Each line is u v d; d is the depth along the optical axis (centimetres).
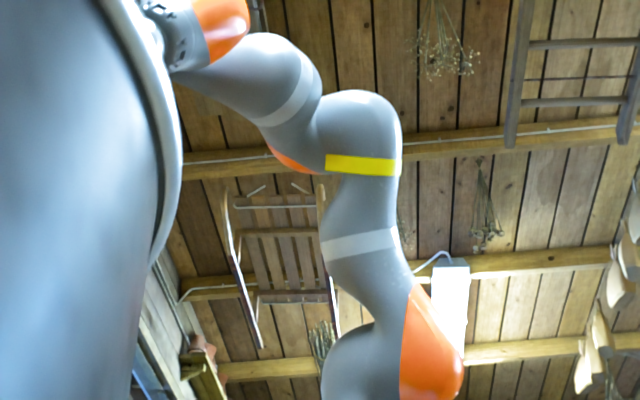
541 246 411.6
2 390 21.5
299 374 486.9
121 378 29.9
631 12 296.8
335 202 158.5
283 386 522.6
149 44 30.9
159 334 380.7
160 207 38.3
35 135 24.5
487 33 301.6
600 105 334.0
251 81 140.4
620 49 310.6
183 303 423.9
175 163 35.9
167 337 393.5
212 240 395.1
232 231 390.4
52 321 24.1
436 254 393.9
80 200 26.4
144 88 32.2
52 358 23.9
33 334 23.1
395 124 157.7
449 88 322.9
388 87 320.9
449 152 336.6
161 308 385.2
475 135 338.8
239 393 527.1
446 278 393.0
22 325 22.7
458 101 331.6
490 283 436.6
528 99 305.4
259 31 267.9
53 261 24.5
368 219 155.9
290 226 389.0
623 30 303.3
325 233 159.0
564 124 338.5
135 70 31.5
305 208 378.6
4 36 24.0
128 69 31.0
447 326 156.9
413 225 393.0
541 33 302.6
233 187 364.8
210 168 339.8
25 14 25.0
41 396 23.1
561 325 476.1
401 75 316.2
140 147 32.1
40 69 25.2
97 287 27.1
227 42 130.5
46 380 23.5
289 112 144.4
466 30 300.0
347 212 156.2
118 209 29.4
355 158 155.7
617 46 282.1
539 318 468.6
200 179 362.0
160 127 33.8
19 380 22.2
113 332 28.6
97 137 28.0
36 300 23.4
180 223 383.4
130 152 30.8
